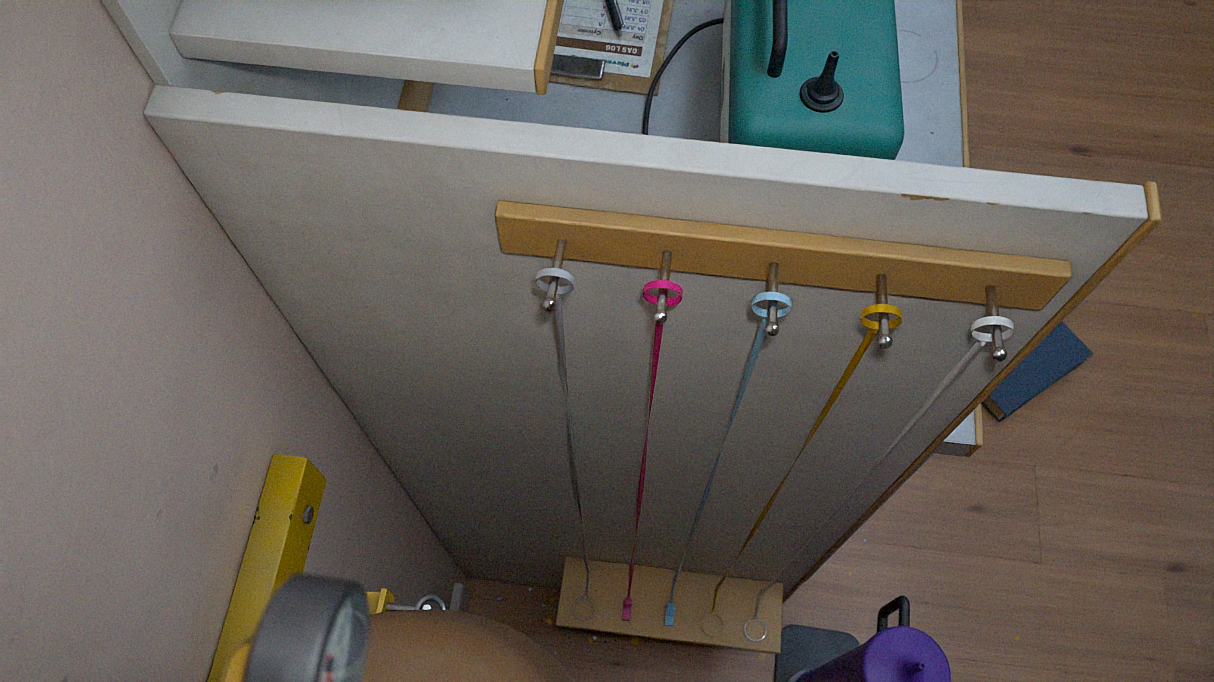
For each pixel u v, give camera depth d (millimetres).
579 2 1118
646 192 538
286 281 700
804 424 835
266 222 623
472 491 1179
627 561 1443
